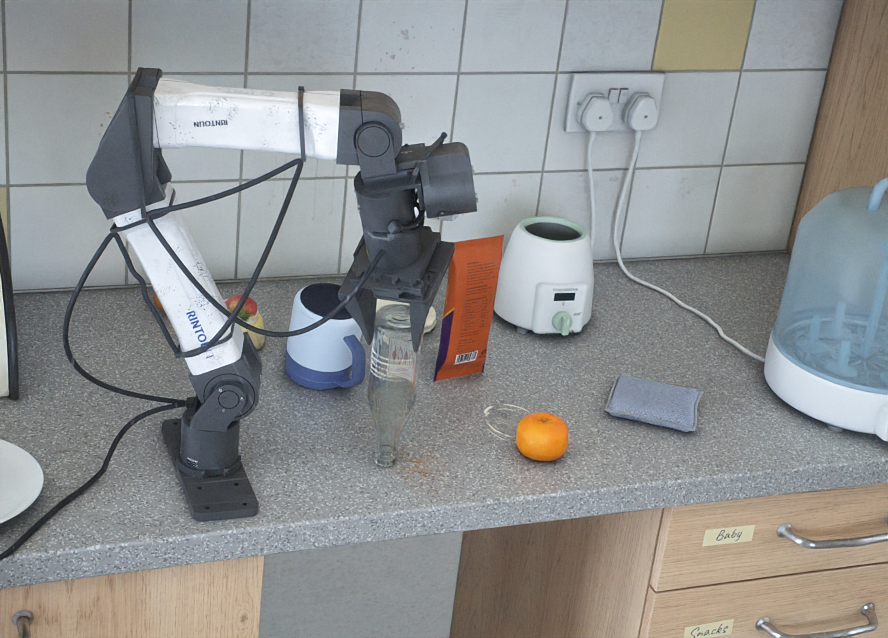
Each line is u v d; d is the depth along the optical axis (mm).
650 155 2347
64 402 1848
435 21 2127
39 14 1940
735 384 2079
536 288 2110
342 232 2222
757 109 2378
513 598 2370
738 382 2085
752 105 2371
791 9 2320
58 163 2032
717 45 2302
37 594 1633
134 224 1578
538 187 2302
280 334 1633
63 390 1873
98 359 1951
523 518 1780
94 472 1720
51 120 2004
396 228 1594
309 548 1692
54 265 2092
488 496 1761
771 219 2481
